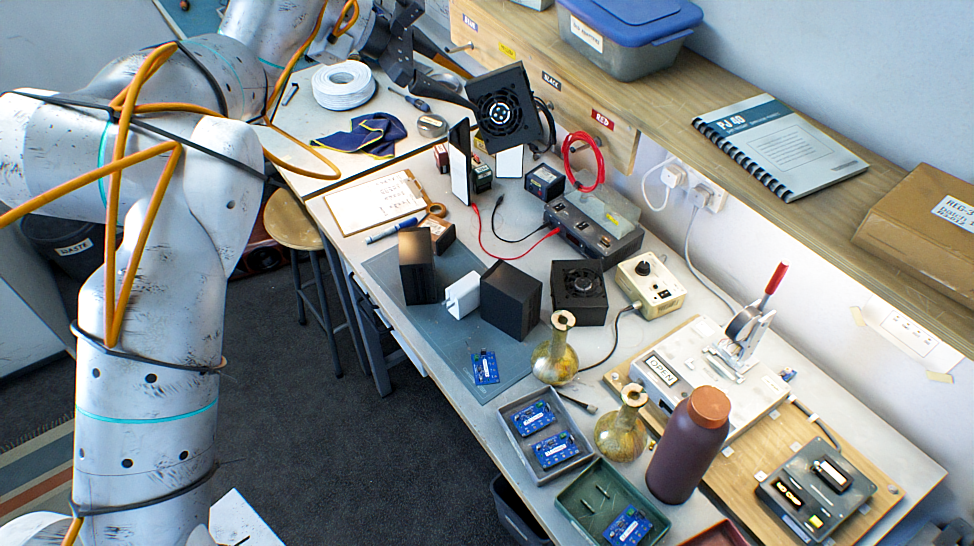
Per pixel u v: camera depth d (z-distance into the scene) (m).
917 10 0.790
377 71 1.837
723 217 1.222
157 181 0.469
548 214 1.376
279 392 2.143
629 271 1.255
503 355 1.185
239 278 2.479
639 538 0.953
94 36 2.153
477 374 1.155
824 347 1.159
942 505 1.103
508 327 1.194
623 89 1.024
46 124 0.462
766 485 0.974
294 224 1.791
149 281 0.472
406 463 1.974
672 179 1.232
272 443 2.021
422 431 2.045
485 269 1.327
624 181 1.430
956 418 1.002
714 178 0.898
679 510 0.996
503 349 1.194
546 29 1.153
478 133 1.587
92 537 0.499
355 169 1.547
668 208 1.345
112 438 0.481
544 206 1.376
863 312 1.053
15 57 2.065
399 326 1.233
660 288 1.226
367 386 2.156
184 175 0.470
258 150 0.531
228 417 2.082
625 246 1.303
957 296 0.728
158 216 0.475
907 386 1.050
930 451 1.072
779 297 1.195
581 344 1.203
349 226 1.410
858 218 0.825
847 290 1.061
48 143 0.459
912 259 0.743
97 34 2.154
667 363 1.100
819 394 1.131
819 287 1.106
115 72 0.549
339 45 0.890
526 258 1.350
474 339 1.209
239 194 0.496
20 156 0.459
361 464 1.972
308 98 1.748
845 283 1.058
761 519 0.969
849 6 0.854
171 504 0.511
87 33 2.136
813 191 0.855
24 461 1.985
